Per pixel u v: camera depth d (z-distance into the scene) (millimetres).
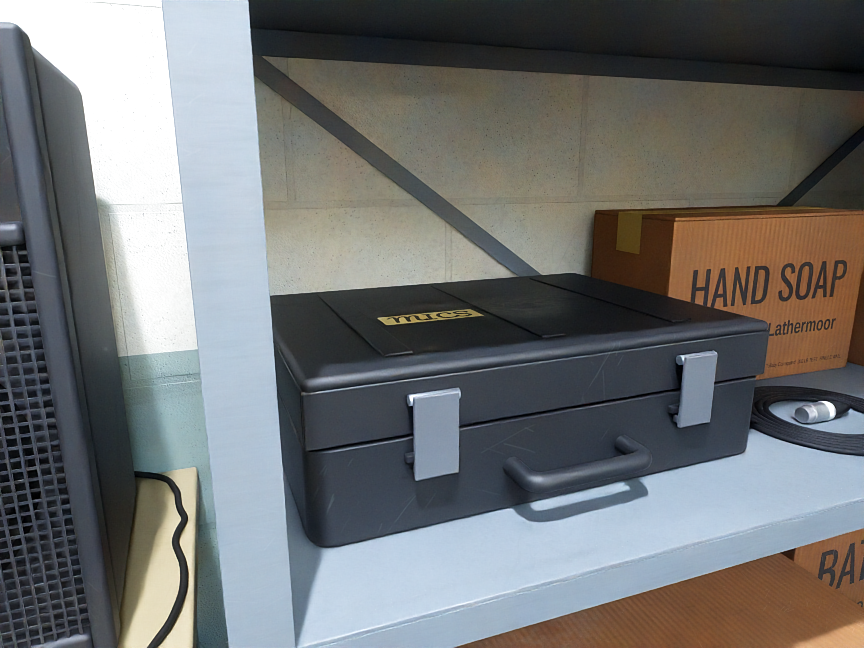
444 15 616
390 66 733
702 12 610
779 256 772
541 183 839
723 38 729
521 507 505
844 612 675
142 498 682
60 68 619
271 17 621
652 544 454
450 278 824
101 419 482
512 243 845
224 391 304
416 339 511
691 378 528
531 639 638
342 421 428
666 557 449
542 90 809
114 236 671
